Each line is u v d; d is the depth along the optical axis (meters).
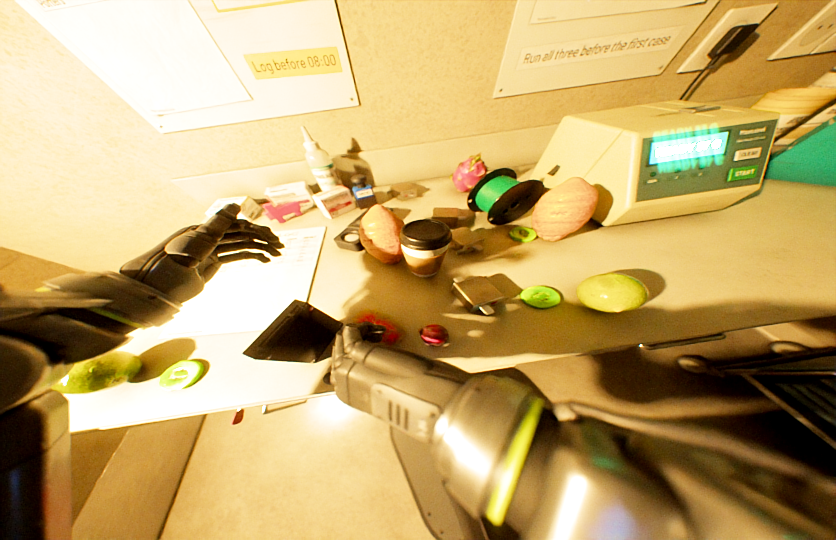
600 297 0.214
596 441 0.065
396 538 0.649
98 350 0.116
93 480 0.596
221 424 0.909
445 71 0.354
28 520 0.091
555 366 0.939
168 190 0.478
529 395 0.088
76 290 0.114
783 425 0.739
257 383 0.224
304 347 0.201
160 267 0.144
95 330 0.117
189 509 0.737
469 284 0.255
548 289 0.263
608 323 0.232
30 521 0.091
